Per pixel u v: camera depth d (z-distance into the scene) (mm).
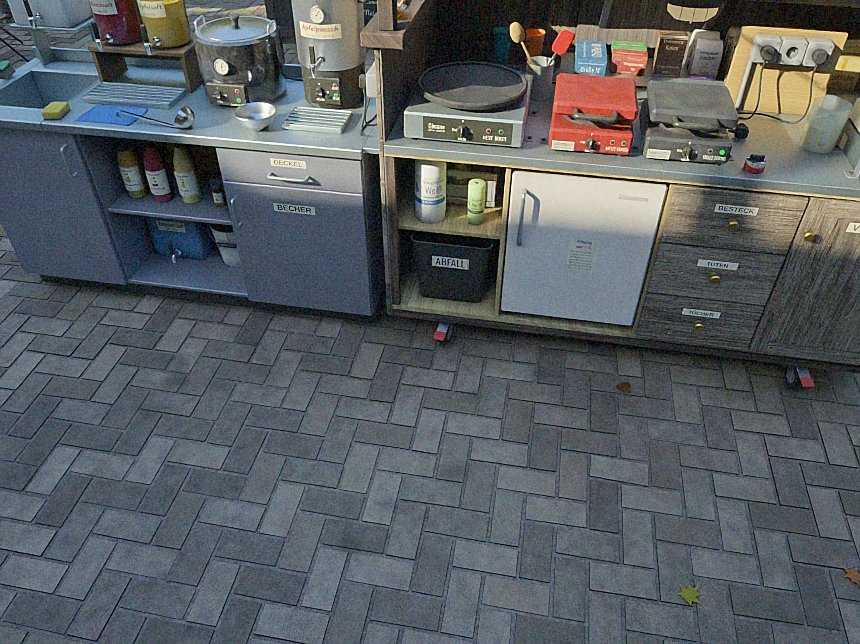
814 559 2135
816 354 2501
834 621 1988
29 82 2875
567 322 2674
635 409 2605
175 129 2450
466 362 2791
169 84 2755
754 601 2032
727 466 2405
